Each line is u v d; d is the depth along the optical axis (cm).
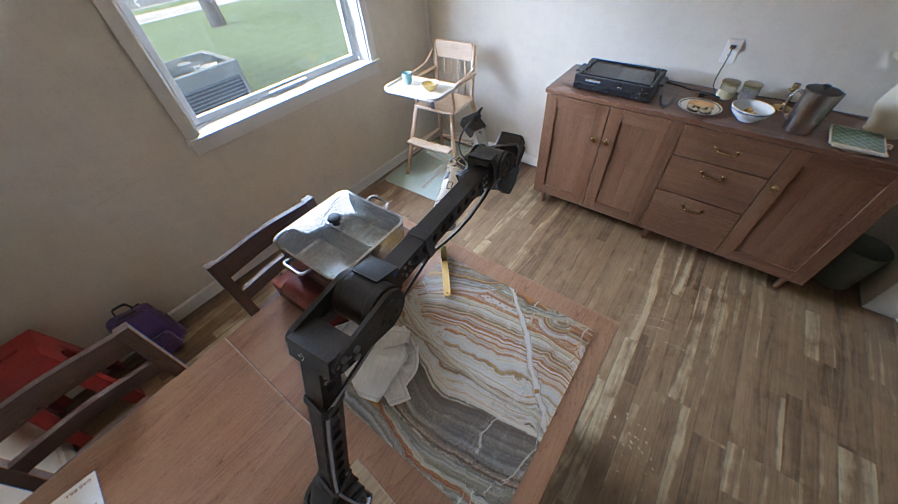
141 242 163.9
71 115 127.8
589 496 128.3
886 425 138.3
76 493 73.1
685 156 169.5
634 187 197.0
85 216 143.1
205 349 180.2
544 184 233.9
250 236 107.8
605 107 177.9
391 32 234.2
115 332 84.9
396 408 82.9
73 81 124.7
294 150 211.1
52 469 130.4
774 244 170.6
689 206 183.9
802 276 171.2
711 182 169.8
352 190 263.5
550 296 103.6
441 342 94.6
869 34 138.1
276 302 107.2
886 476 126.4
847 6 137.1
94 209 144.6
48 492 73.6
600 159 197.9
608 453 137.8
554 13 204.7
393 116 268.6
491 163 63.5
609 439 141.3
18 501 107.5
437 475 72.8
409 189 269.2
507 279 108.9
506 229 232.5
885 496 122.2
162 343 170.0
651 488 128.9
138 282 169.7
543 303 102.0
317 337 39.2
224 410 84.7
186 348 181.1
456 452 75.6
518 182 268.9
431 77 286.0
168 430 81.9
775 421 142.2
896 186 129.7
